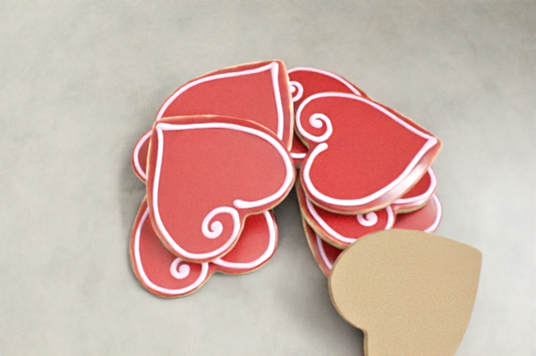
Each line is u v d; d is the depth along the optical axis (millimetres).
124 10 419
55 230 320
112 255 312
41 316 292
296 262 309
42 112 368
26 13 425
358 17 410
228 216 294
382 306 271
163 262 303
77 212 327
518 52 394
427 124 357
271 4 418
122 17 415
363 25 406
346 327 289
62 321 291
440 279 279
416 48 393
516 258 306
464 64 386
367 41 397
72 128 360
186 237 293
